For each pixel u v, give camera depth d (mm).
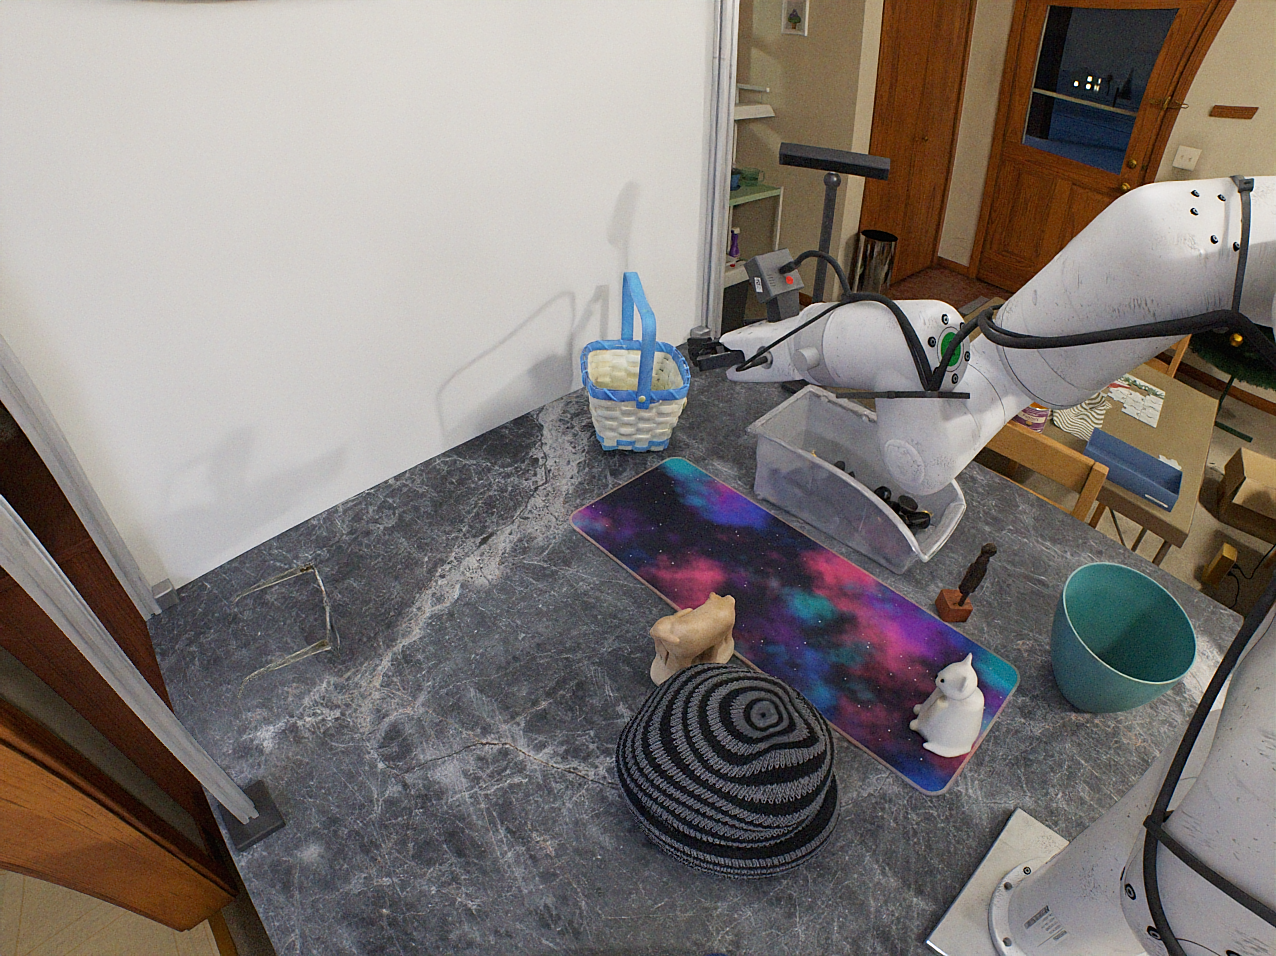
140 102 514
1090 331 321
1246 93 2546
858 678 718
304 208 703
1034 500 965
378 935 480
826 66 2851
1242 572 1906
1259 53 2475
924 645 751
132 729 956
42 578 324
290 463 851
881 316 496
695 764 493
